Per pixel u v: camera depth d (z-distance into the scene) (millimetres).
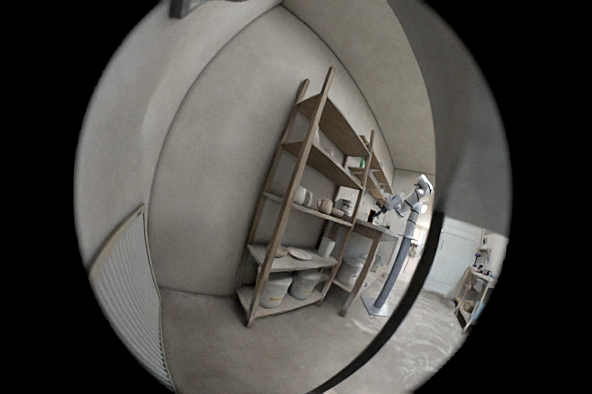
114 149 103
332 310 1052
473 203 62
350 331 758
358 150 1166
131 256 203
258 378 262
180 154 553
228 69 591
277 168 940
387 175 2627
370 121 1754
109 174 101
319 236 1359
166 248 542
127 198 219
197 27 155
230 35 458
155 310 266
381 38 611
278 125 885
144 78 110
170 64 185
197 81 504
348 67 1205
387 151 2455
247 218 863
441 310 688
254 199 874
